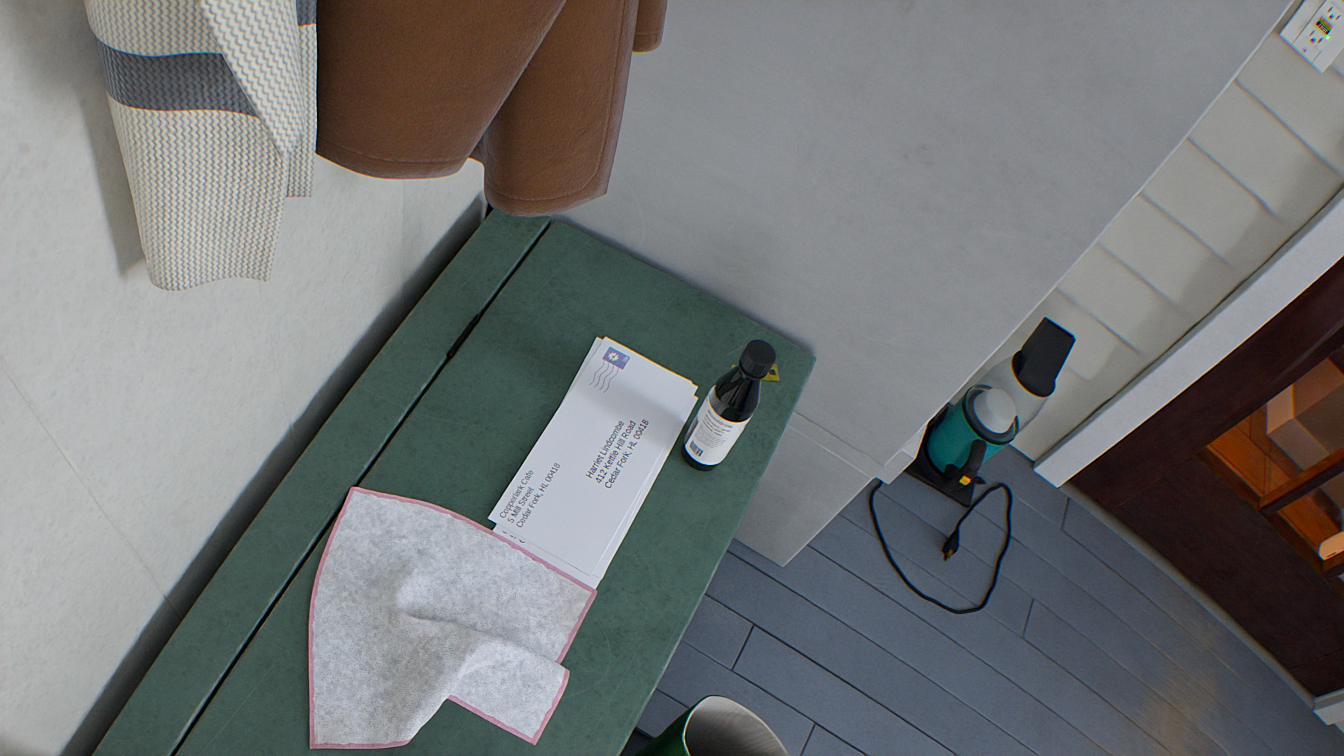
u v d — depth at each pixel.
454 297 0.851
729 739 0.913
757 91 0.623
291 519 0.787
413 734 0.731
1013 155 0.525
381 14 0.385
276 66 0.283
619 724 0.741
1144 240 0.850
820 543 1.272
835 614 1.243
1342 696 1.126
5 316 0.408
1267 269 0.719
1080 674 1.221
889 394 0.842
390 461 0.802
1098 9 0.375
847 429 0.929
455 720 0.742
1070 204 0.525
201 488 0.729
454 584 0.769
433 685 0.724
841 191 0.664
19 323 0.420
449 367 0.829
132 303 0.499
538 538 0.777
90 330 0.479
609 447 0.801
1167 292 0.882
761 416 0.819
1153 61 0.377
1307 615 1.090
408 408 0.818
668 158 0.746
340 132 0.462
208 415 0.669
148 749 0.734
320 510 0.790
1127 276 0.917
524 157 0.518
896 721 1.202
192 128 0.363
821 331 0.828
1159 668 1.224
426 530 0.781
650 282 0.860
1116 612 1.250
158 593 0.763
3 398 0.443
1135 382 1.029
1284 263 0.691
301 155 0.460
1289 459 1.353
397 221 0.767
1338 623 1.041
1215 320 0.838
